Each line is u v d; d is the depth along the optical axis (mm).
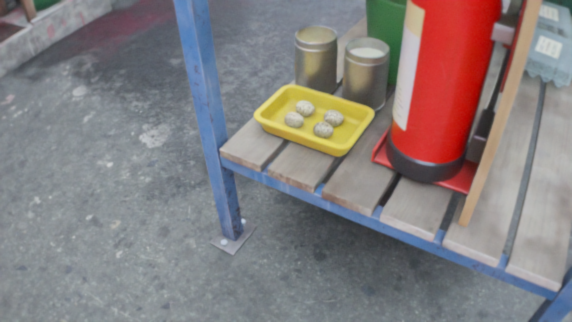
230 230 788
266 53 1335
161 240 823
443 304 701
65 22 1525
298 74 719
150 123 1097
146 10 1663
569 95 728
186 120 1098
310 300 721
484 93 731
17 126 1127
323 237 817
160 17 1596
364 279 747
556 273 460
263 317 701
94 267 778
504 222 522
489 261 491
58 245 816
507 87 380
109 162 994
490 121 521
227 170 696
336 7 1585
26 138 1082
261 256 791
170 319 700
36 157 1020
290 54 1324
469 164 587
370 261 774
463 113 491
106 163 991
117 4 1749
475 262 509
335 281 747
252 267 774
